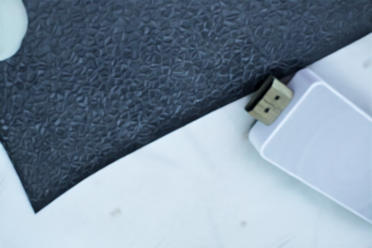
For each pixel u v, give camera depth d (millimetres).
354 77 215
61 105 186
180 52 190
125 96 191
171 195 215
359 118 207
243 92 203
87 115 190
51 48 177
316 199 237
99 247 217
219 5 186
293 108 197
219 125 208
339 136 209
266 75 202
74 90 185
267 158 204
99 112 191
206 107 202
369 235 257
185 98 198
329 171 215
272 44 197
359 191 225
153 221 218
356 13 200
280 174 226
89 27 177
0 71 175
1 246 205
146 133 200
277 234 240
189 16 185
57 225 207
